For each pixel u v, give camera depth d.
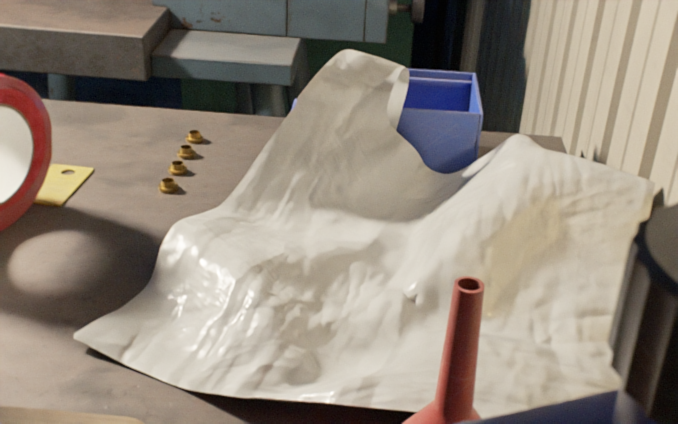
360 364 0.565
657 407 0.132
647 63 0.715
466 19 2.440
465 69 2.343
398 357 0.562
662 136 0.661
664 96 0.682
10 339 0.579
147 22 1.158
